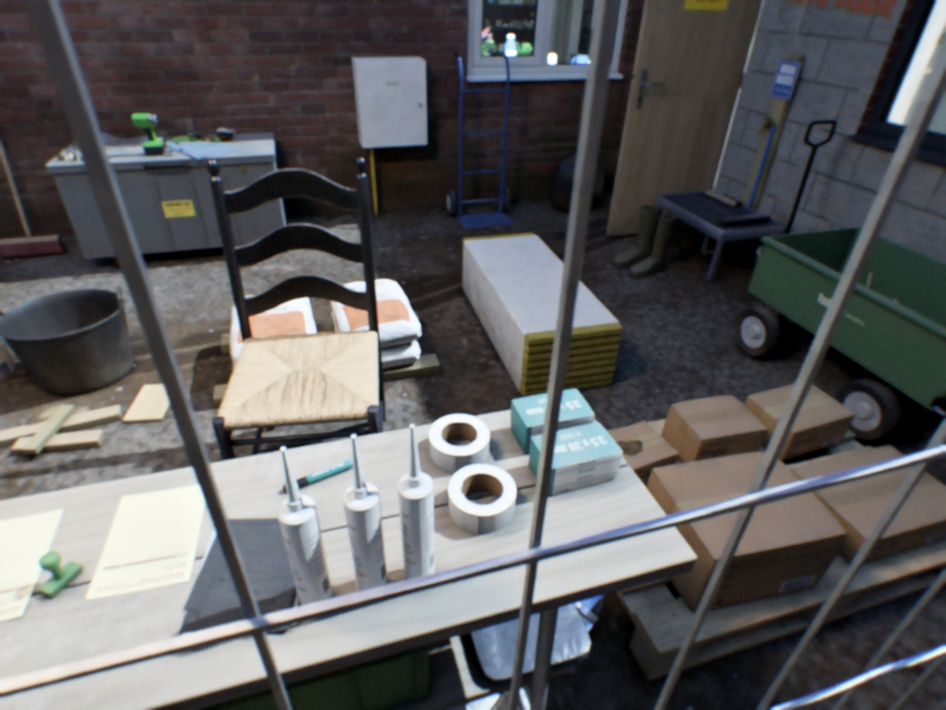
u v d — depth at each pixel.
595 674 1.498
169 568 0.894
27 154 3.624
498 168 4.601
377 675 1.057
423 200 4.560
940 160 2.570
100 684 0.746
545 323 2.417
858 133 2.976
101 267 3.529
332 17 3.704
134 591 0.860
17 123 3.523
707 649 1.539
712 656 1.523
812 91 3.196
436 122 4.259
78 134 0.097
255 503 1.010
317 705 1.053
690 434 1.900
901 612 1.666
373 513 0.752
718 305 3.274
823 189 3.218
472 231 4.177
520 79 4.222
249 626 0.178
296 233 1.903
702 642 1.448
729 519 1.465
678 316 3.153
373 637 0.808
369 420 1.682
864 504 1.673
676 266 3.724
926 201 2.696
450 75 4.107
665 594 1.566
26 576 0.877
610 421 2.375
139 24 3.431
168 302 3.166
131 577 0.879
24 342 2.229
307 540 0.739
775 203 3.561
